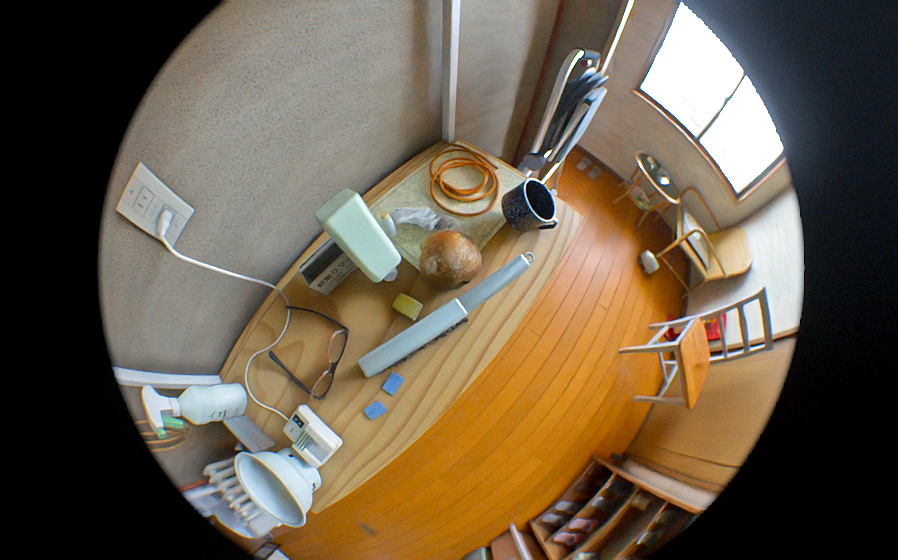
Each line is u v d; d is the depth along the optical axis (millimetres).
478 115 553
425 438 797
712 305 684
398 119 357
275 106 156
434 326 271
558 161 522
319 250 289
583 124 422
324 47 138
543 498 621
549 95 669
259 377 270
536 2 226
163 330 108
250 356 283
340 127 272
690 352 493
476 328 328
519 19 277
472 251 316
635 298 1060
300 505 108
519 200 318
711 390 385
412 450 768
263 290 335
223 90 77
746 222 436
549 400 867
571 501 552
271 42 78
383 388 287
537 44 413
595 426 787
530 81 593
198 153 98
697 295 889
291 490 119
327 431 236
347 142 308
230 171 158
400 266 362
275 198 257
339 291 343
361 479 219
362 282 350
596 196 1342
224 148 130
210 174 131
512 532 476
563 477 673
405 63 254
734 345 354
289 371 280
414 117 385
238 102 107
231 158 149
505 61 413
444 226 368
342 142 299
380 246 277
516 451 767
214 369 251
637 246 1203
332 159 308
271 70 111
